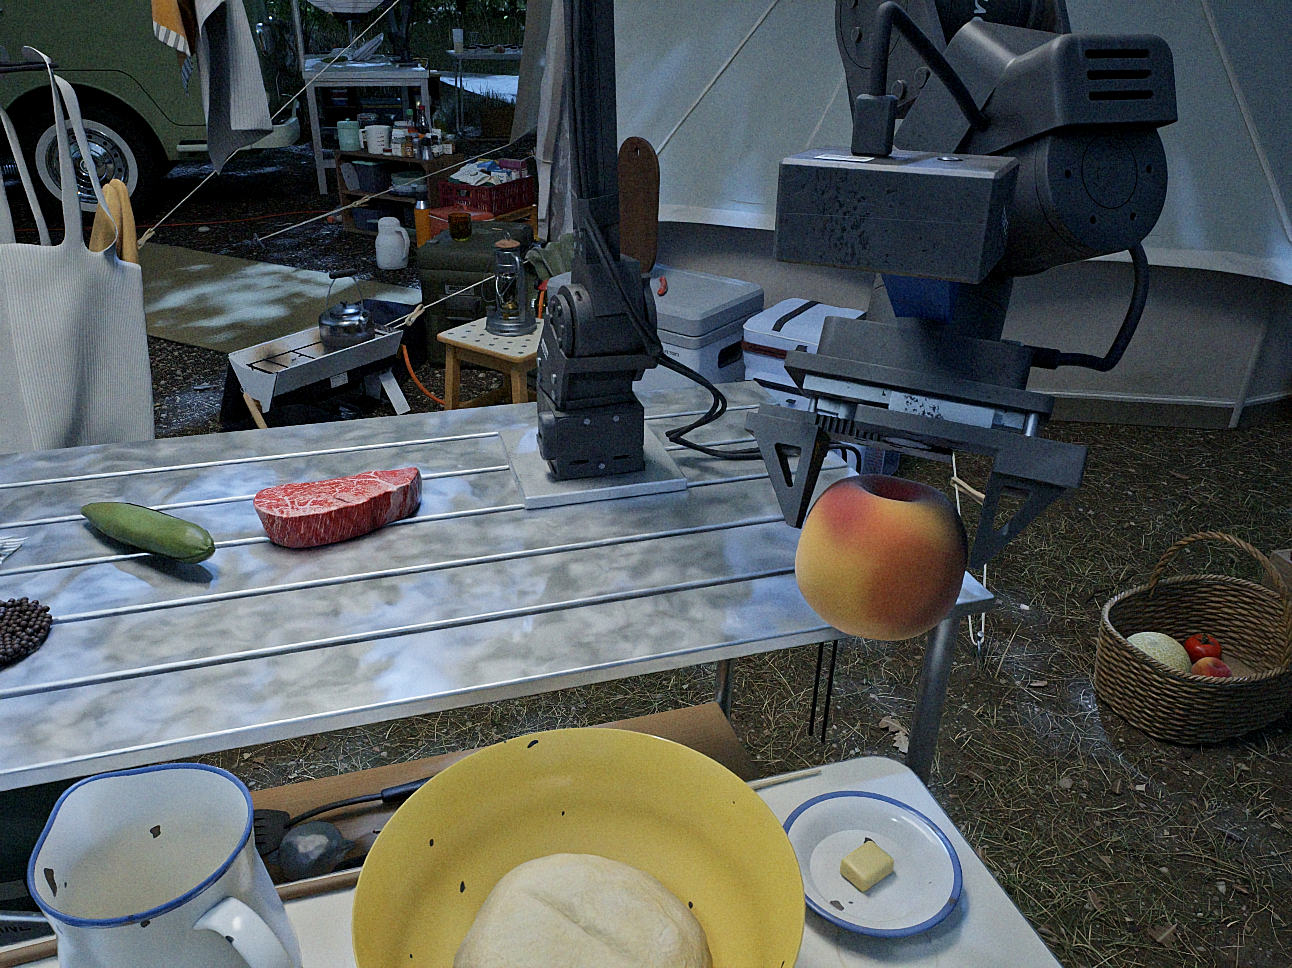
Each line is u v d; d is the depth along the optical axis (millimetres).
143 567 799
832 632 747
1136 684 1763
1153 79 340
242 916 451
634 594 780
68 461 970
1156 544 2419
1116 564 2320
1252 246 2776
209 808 526
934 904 618
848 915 611
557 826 635
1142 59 338
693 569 812
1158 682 1722
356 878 640
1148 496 2651
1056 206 337
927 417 381
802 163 297
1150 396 3037
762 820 572
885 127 301
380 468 969
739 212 3120
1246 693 1694
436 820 587
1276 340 2960
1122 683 1796
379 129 4919
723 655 724
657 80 3416
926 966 598
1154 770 1712
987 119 357
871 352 395
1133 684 1767
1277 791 1673
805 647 2013
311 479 945
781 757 1725
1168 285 2884
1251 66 3044
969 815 1612
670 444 1032
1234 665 1967
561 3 3909
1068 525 2475
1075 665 1976
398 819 562
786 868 543
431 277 3264
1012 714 1832
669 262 3383
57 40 4750
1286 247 2769
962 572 396
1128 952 1381
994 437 373
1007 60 348
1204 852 1551
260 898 499
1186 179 2877
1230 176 2875
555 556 826
